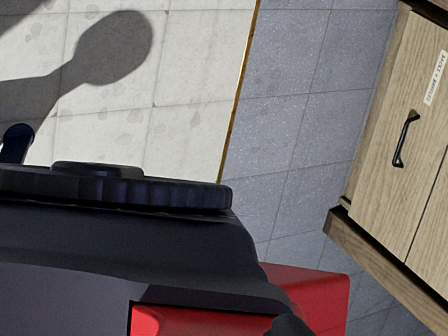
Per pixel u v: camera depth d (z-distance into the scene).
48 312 0.094
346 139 1.888
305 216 1.952
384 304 2.412
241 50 1.561
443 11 1.743
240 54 1.565
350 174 1.965
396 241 1.813
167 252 0.111
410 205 1.764
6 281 0.093
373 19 1.728
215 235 0.115
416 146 1.728
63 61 1.346
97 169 0.124
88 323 0.093
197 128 1.602
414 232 1.763
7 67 1.289
